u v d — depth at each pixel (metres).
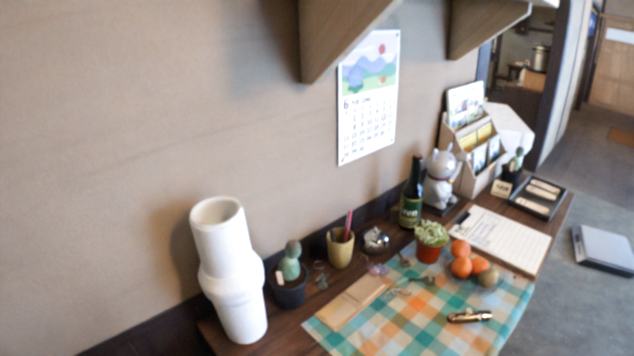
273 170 0.641
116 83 0.390
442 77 0.963
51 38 0.311
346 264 0.766
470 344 0.558
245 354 0.567
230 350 0.574
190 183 0.527
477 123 1.103
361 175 0.848
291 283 0.636
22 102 0.313
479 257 0.726
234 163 0.574
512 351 1.321
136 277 0.511
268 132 0.600
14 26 0.276
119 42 0.372
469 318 0.601
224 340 0.595
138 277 0.513
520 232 0.848
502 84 6.257
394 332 0.603
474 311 0.614
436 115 1.017
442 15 0.849
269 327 0.626
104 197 0.431
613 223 2.116
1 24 0.264
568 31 2.277
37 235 0.374
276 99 0.585
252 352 0.572
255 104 0.558
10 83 0.295
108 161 0.419
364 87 0.725
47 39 0.308
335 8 0.470
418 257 0.776
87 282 0.449
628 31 4.586
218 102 0.509
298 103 0.622
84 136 0.384
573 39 2.604
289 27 0.543
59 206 0.387
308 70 0.574
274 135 0.612
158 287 0.548
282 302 0.657
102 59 0.365
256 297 0.548
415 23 0.777
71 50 0.334
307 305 0.678
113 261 0.472
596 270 1.703
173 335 0.605
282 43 0.547
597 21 4.319
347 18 0.460
